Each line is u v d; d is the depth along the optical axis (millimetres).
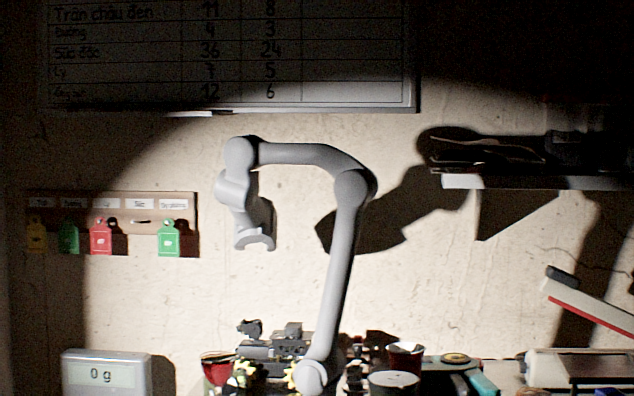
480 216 2004
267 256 2074
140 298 2123
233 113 2045
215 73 2028
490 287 2019
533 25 1942
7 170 2129
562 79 1948
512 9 1943
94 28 2050
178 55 2033
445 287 2032
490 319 2028
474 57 1966
